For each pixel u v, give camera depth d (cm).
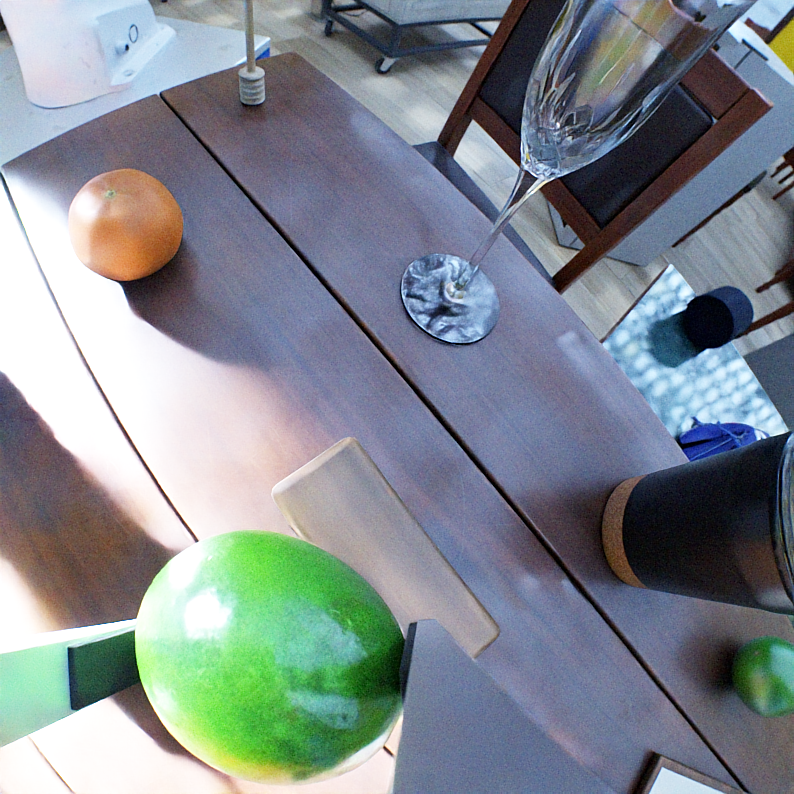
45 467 16.2
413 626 8.0
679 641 21.3
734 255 176.5
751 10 404.0
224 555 7.3
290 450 19.7
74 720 13.0
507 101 59.0
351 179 26.1
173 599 6.5
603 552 22.0
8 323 17.6
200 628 6.0
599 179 54.0
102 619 14.9
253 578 6.8
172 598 6.5
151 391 18.8
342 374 21.5
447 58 166.2
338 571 8.0
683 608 22.1
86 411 17.6
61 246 19.7
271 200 24.0
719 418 68.1
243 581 6.7
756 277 177.3
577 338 26.3
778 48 275.0
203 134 24.6
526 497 21.9
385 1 118.3
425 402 22.5
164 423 18.5
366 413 21.2
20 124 31.3
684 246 162.6
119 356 18.9
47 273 19.0
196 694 5.4
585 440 24.0
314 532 12.3
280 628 6.1
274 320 21.6
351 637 6.6
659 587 18.5
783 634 23.6
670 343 70.3
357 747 5.9
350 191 25.7
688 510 16.1
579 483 23.0
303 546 8.3
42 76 29.6
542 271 68.1
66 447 16.8
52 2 23.8
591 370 25.8
